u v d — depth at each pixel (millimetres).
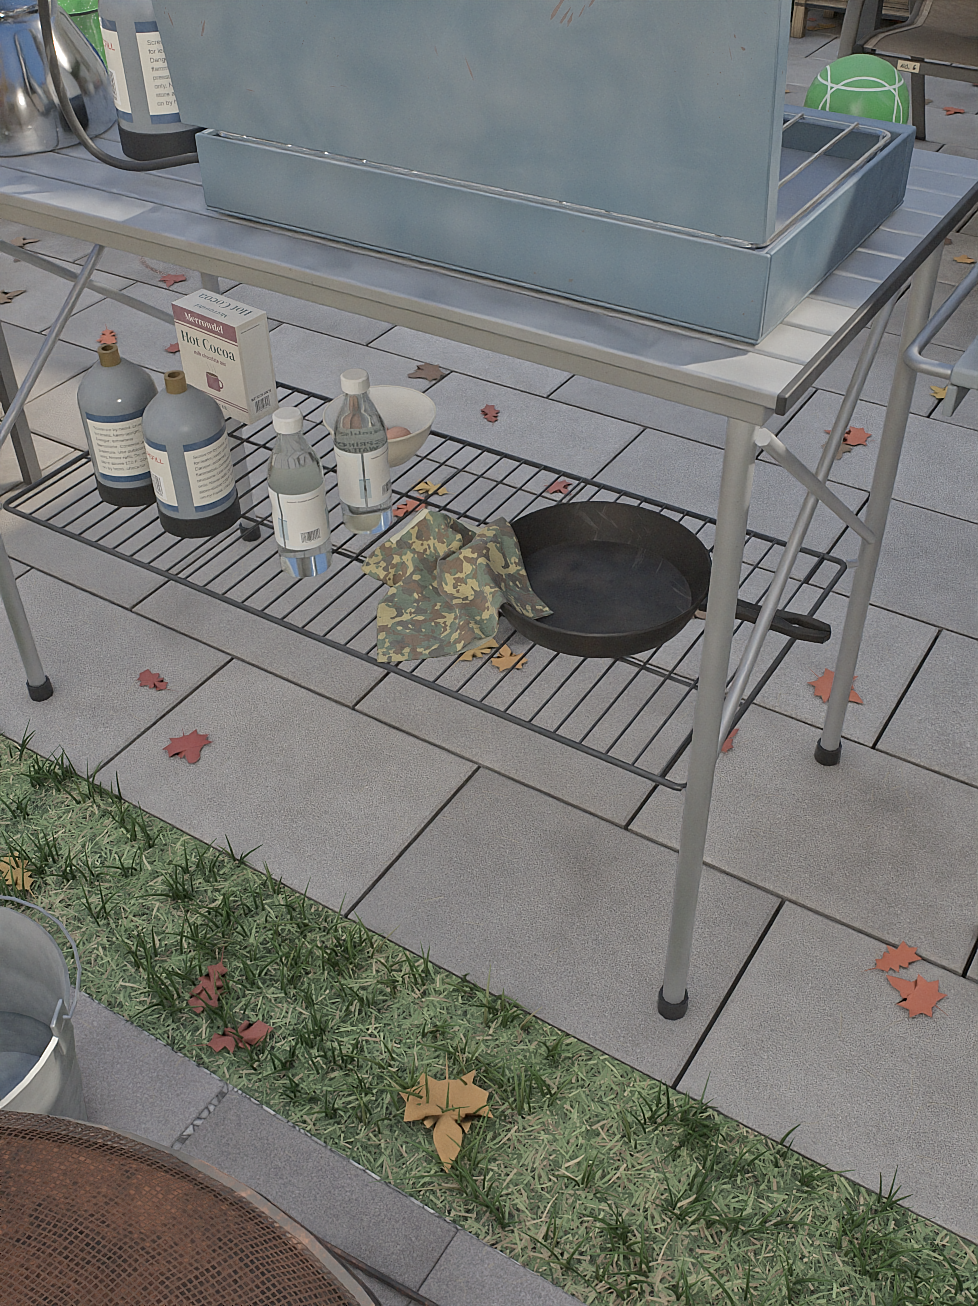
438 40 920
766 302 933
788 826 1666
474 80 926
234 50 1030
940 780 1722
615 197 927
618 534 1571
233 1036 1421
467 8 891
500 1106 1373
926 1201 1277
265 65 1022
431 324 1075
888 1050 1410
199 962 1498
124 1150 820
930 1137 1330
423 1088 1371
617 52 851
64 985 1201
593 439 2413
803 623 1388
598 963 1509
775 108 823
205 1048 1434
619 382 1004
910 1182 1293
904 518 2194
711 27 805
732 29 799
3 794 1742
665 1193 1294
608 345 967
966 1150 1318
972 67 4189
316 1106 1377
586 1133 1347
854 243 1069
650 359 950
